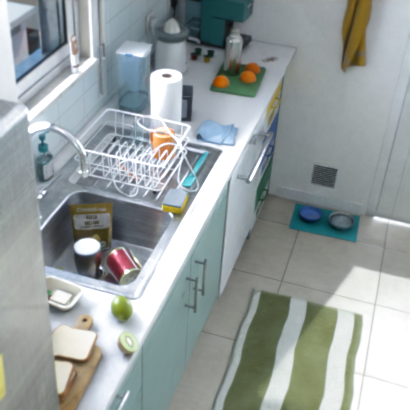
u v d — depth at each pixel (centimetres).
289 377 285.8
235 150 258.4
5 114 81.7
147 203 227.8
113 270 217.7
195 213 225.2
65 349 171.5
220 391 277.5
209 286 279.3
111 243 237.0
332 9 324.9
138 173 243.1
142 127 254.0
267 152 355.8
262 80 308.1
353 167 368.0
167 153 239.3
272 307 318.1
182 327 246.1
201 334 303.4
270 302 320.6
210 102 288.4
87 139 259.0
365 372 290.9
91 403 162.6
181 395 276.1
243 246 354.3
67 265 226.6
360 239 364.3
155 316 188.5
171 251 209.0
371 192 373.1
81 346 172.6
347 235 366.0
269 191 393.1
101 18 259.8
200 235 240.6
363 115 349.8
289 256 349.8
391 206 374.6
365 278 339.4
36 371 104.9
